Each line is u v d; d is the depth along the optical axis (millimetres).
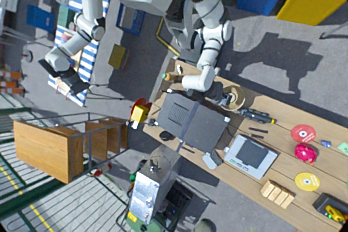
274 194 860
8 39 3415
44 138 1443
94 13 662
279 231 1567
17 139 1667
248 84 1541
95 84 2373
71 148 1362
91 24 697
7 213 1553
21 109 3107
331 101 1296
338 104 1280
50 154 1429
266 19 1421
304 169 831
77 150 1448
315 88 1330
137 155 2233
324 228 819
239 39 1531
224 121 837
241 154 898
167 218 1665
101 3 650
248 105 911
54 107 2967
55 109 2960
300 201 854
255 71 1503
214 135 868
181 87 1075
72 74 739
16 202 1632
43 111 3141
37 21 2498
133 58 2082
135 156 2251
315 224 836
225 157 946
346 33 1211
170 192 1927
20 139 1639
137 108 1226
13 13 3223
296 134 827
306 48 1326
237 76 1576
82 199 2906
